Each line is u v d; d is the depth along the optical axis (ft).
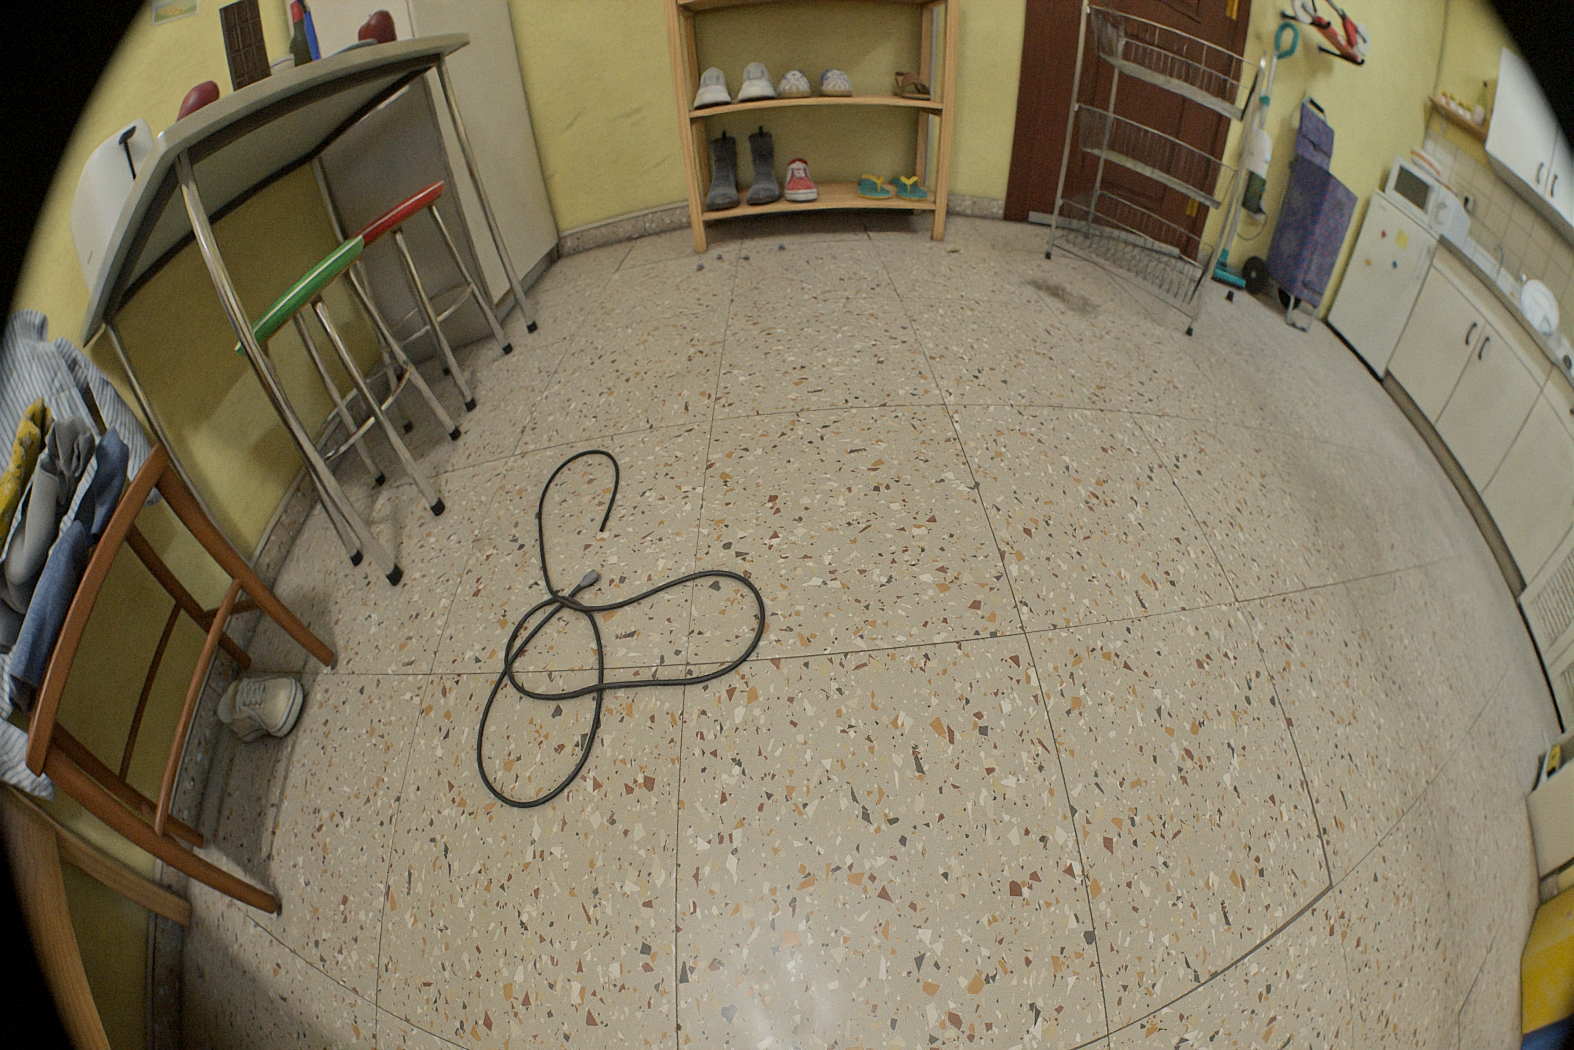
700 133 3.773
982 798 1.415
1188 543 1.953
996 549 1.953
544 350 3.186
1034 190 4.421
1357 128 2.087
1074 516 2.049
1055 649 1.687
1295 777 1.272
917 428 2.393
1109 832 1.307
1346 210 2.618
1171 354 3.035
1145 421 2.485
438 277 2.999
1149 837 1.276
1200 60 2.639
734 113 3.767
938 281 3.482
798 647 1.736
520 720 1.584
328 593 1.968
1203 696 1.526
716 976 1.152
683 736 1.562
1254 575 1.833
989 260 3.834
